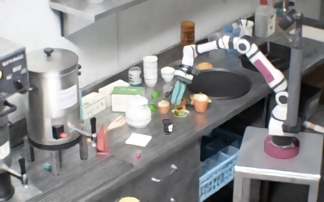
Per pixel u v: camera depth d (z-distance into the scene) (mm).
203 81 4006
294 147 3482
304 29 4778
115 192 3229
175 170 3467
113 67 3899
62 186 3090
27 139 3233
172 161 3493
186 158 3577
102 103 3708
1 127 2834
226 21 4575
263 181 4389
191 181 3676
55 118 3100
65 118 3119
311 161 3456
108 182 3154
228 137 4256
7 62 2701
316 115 5012
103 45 3787
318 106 5127
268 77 3382
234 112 3746
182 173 3591
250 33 4505
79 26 3443
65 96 3075
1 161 2895
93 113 3673
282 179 3399
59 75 3019
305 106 4868
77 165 3283
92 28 3686
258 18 4606
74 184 3145
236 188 3477
